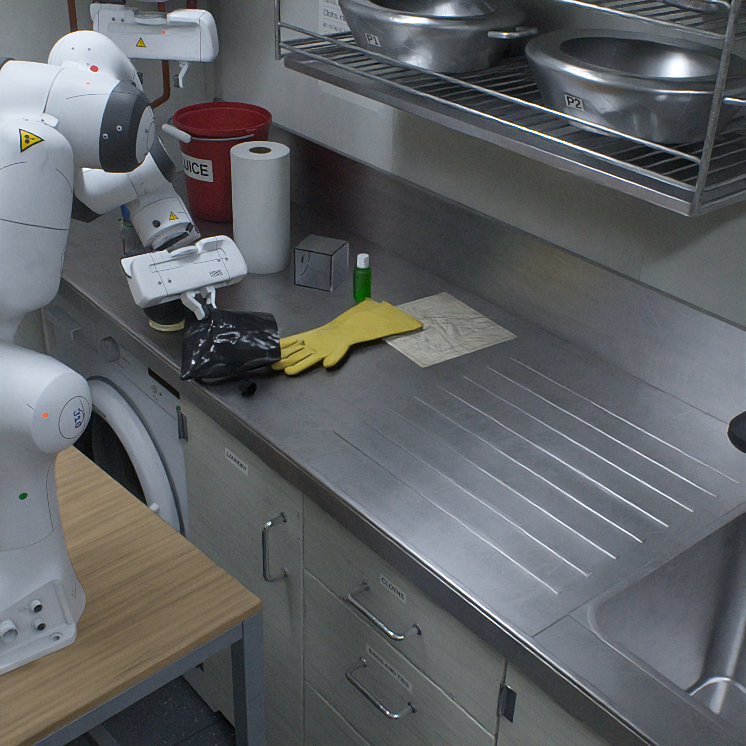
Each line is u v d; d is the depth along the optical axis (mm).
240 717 1491
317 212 2327
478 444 1564
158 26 1688
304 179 2328
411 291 2007
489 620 1247
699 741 1098
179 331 1841
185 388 1716
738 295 1563
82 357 2207
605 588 1298
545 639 1219
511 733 1326
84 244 2152
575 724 1219
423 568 1324
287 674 1801
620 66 1526
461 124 1485
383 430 1583
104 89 1199
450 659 1385
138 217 1673
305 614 1678
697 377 1649
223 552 1857
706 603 1476
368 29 1608
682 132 1317
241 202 1992
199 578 1429
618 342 1755
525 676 1267
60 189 1146
